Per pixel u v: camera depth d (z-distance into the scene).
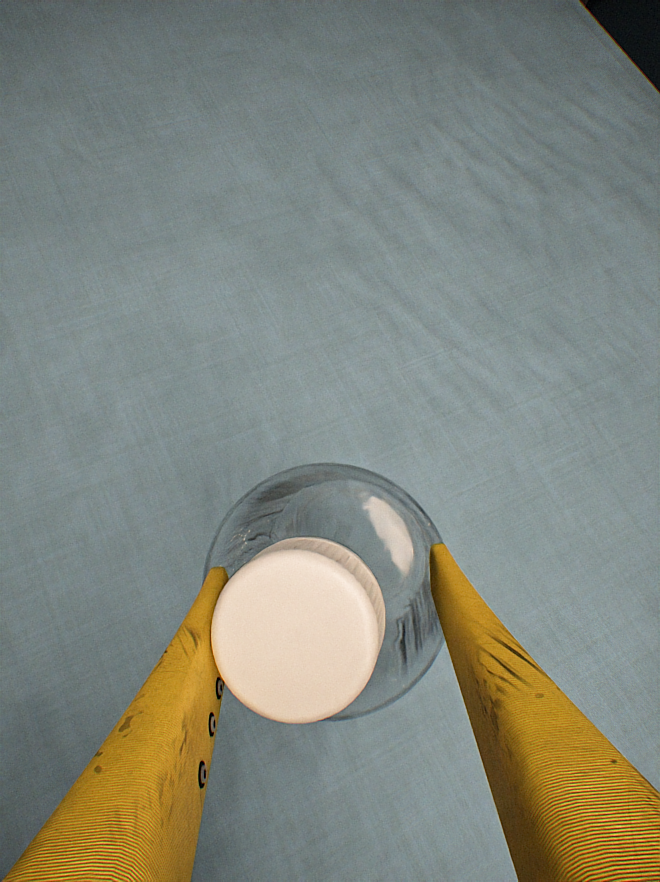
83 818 0.068
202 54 0.489
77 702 0.300
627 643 0.347
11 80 0.452
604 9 0.709
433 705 0.321
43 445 0.348
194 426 0.364
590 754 0.068
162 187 0.432
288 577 0.098
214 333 0.391
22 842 0.276
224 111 0.468
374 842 0.293
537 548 0.362
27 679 0.301
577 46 0.556
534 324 0.427
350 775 0.303
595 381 0.415
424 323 0.416
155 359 0.378
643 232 0.476
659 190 0.497
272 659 0.098
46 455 0.346
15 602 0.314
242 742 0.302
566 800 0.063
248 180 0.445
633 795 0.063
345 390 0.387
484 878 0.293
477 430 0.388
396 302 0.419
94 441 0.353
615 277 0.454
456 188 0.469
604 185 0.491
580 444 0.394
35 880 0.061
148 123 0.453
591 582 0.359
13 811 0.280
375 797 0.301
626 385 0.417
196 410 0.369
